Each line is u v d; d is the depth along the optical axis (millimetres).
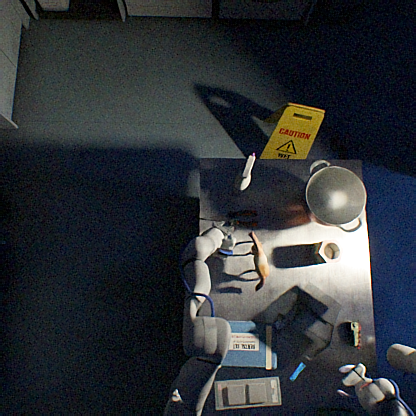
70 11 2702
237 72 2689
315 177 1501
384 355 2344
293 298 1513
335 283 1530
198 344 851
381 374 2322
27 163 2512
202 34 2738
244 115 2626
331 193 1564
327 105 2660
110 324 2330
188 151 2563
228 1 2585
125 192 2495
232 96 2652
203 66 2690
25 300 2343
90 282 2376
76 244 2420
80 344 2303
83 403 2240
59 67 2654
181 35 2732
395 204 2535
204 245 1135
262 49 2730
